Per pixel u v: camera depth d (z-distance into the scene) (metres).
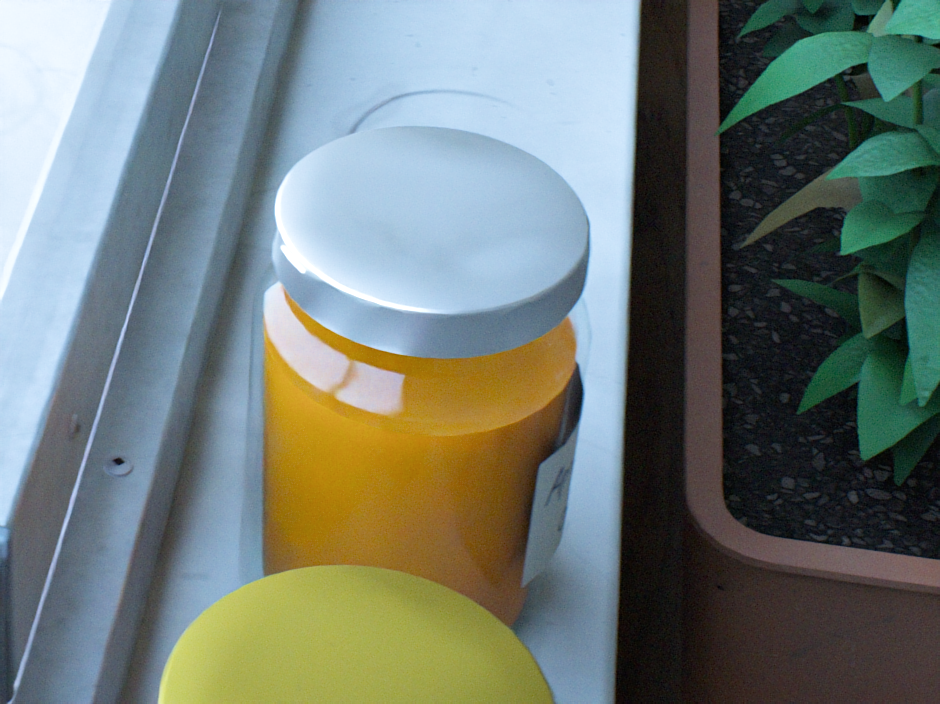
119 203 0.570
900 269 0.821
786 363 0.903
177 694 0.413
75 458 0.549
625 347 0.659
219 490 0.610
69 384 0.528
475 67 0.767
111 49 0.621
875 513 0.840
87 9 0.792
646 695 0.933
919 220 0.777
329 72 0.764
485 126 0.741
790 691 0.819
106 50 0.620
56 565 0.543
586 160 0.727
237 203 0.677
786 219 0.832
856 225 0.778
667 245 1.163
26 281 0.543
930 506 0.843
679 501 1.020
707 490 0.798
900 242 0.784
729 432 0.875
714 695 0.835
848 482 0.851
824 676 0.811
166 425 0.581
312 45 0.776
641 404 1.070
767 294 0.933
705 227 0.914
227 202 0.654
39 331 0.529
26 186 0.713
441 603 0.431
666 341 1.105
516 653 0.422
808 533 0.830
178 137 0.661
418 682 0.416
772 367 0.901
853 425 0.877
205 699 0.412
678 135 1.237
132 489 0.563
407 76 0.763
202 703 0.411
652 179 1.206
